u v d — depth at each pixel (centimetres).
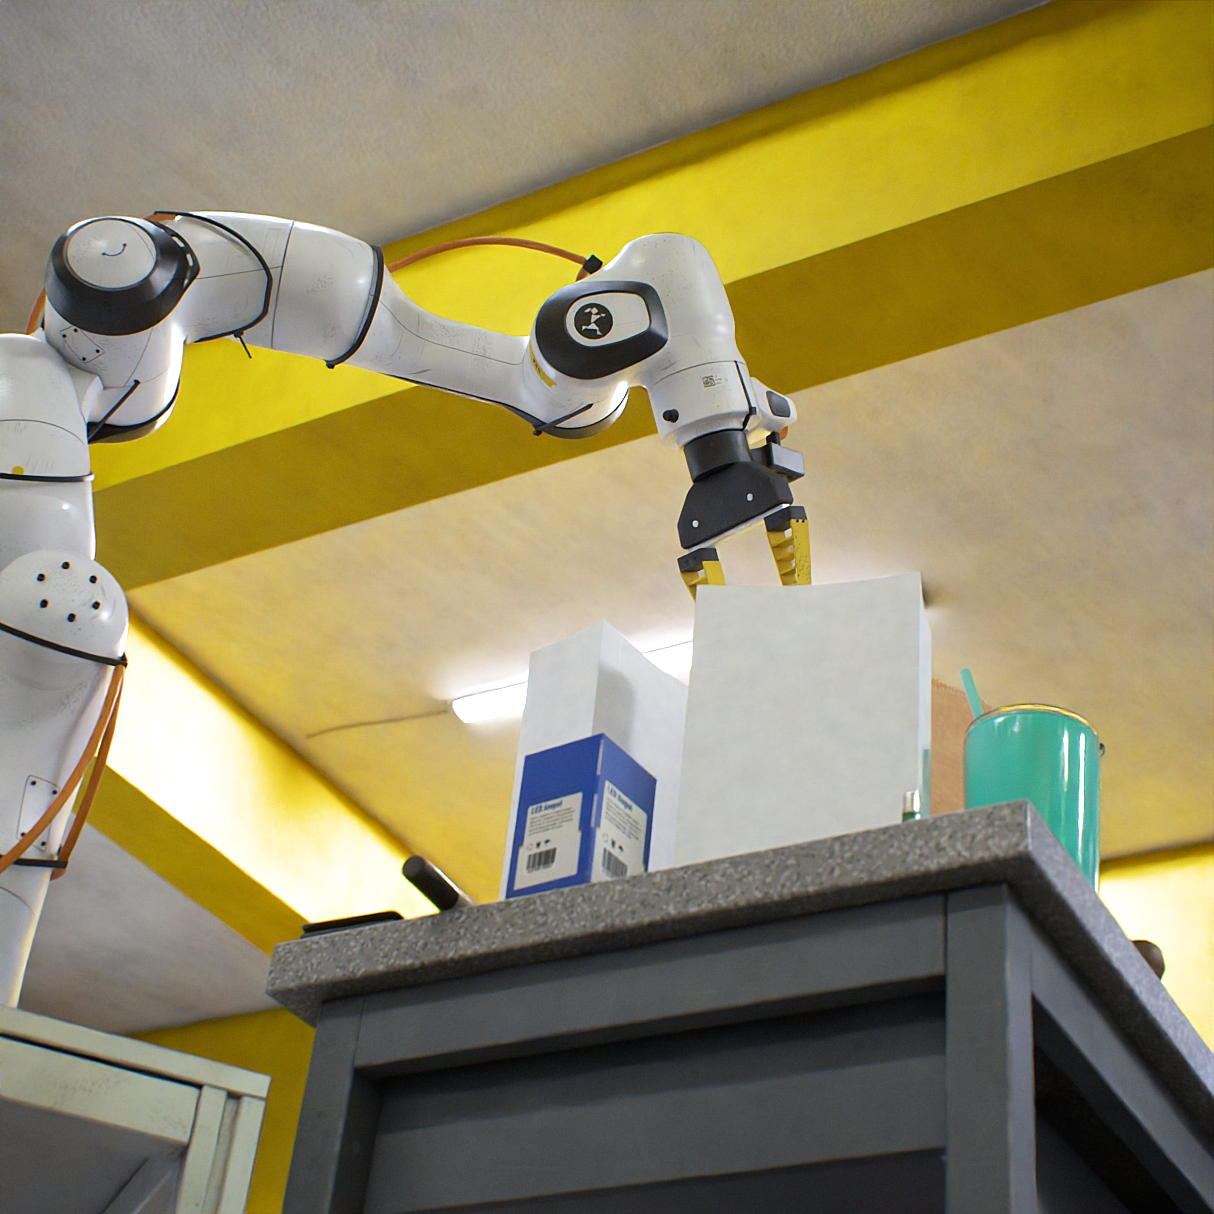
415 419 365.2
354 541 460.9
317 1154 125.2
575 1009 121.7
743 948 118.3
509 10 343.1
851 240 323.1
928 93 334.0
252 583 476.9
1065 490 425.8
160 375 173.2
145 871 591.8
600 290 177.9
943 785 156.8
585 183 366.9
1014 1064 106.7
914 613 140.2
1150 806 517.5
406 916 558.2
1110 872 536.3
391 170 373.3
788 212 334.6
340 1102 126.6
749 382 181.3
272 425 372.7
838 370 345.8
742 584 460.6
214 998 654.5
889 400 409.3
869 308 333.8
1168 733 491.6
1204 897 519.4
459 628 483.6
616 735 146.2
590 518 447.0
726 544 449.9
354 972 129.2
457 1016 125.9
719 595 144.9
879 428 416.0
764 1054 117.8
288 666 502.5
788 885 116.7
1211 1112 133.5
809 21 339.5
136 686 484.0
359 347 178.2
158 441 388.1
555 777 132.6
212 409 385.2
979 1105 105.7
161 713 489.6
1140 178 307.6
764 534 446.0
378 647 492.7
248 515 391.2
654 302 179.1
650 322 178.1
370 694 509.0
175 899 603.7
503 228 371.6
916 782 132.4
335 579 472.8
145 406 175.5
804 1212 120.2
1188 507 426.6
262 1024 654.1
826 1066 115.4
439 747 525.4
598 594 468.3
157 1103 125.0
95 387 169.9
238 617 488.1
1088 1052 118.0
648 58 348.4
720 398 178.3
